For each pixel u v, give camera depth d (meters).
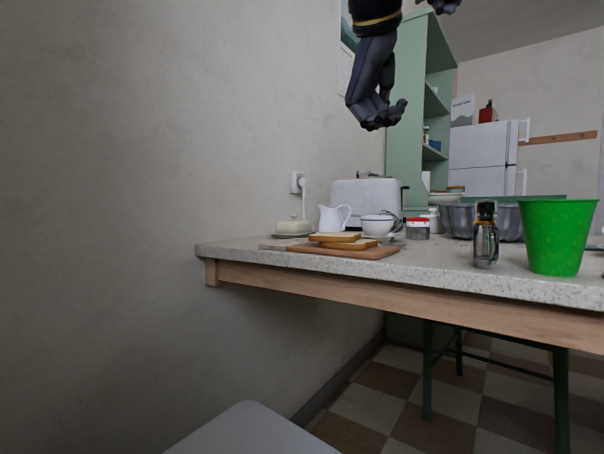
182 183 0.795
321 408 1.379
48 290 0.584
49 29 0.581
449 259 0.593
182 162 0.794
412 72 1.883
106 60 0.653
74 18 0.611
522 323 0.488
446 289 0.539
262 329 1.065
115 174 0.667
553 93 3.550
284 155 1.140
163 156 0.752
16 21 0.547
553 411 1.409
